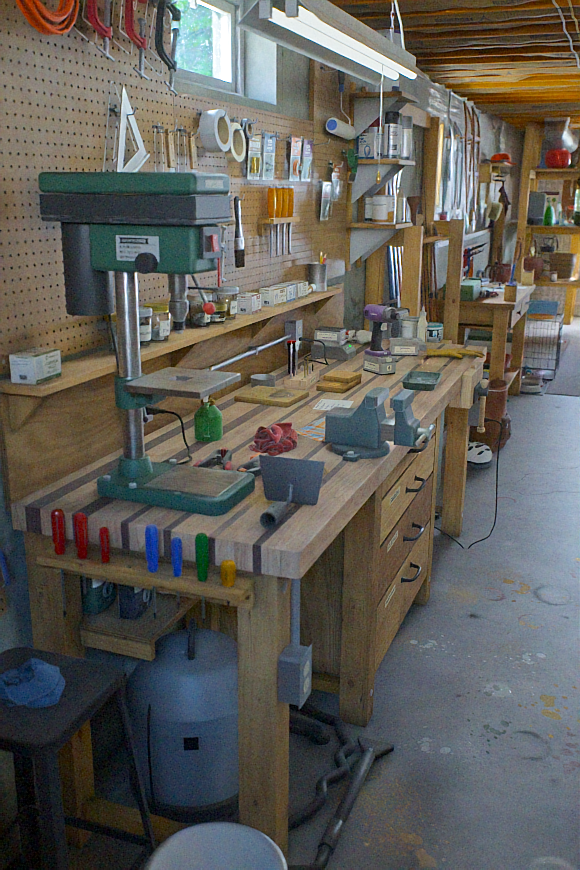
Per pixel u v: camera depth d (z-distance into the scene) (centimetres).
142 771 213.0
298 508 183.9
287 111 312.0
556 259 970.8
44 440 193.4
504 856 206.9
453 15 359.4
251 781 182.2
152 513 180.3
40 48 176.9
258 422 251.1
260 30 203.9
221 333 251.3
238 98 272.6
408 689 275.6
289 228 310.3
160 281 234.1
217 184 170.8
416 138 501.7
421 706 266.6
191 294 248.6
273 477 186.8
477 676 283.3
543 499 446.5
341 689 255.3
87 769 206.4
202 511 179.1
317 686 260.4
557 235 1078.2
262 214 295.0
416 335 398.7
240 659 174.6
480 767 238.7
